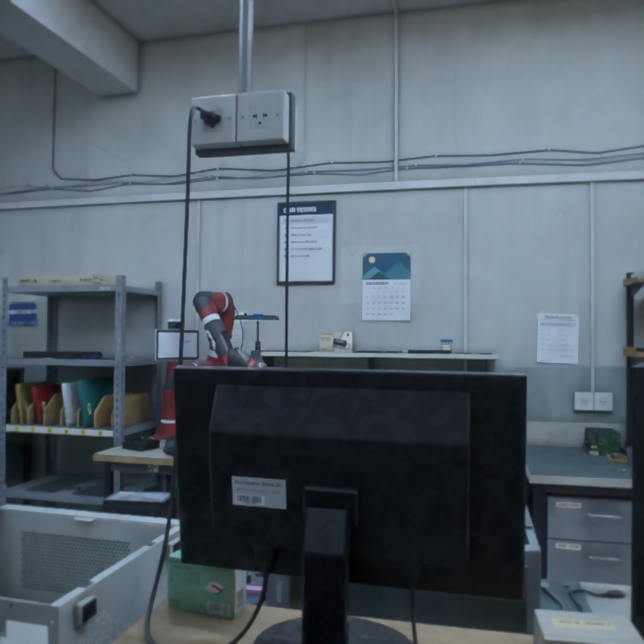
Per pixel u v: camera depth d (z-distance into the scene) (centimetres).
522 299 309.4
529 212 309.6
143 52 362.1
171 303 353.8
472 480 73.2
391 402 74.4
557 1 308.7
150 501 138.4
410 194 323.7
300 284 336.3
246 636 80.8
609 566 233.4
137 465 282.3
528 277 309.0
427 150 322.2
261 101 105.7
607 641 70.2
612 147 301.2
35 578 116.4
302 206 336.3
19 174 380.0
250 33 110.3
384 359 324.8
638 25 299.6
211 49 352.0
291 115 107.6
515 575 72.7
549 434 301.9
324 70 336.1
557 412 304.3
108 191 365.1
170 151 356.3
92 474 363.1
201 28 345.9
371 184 326.4
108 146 365.9
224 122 107.2
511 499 72.2
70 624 78.6
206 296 310.9
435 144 321.3
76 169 370.6
